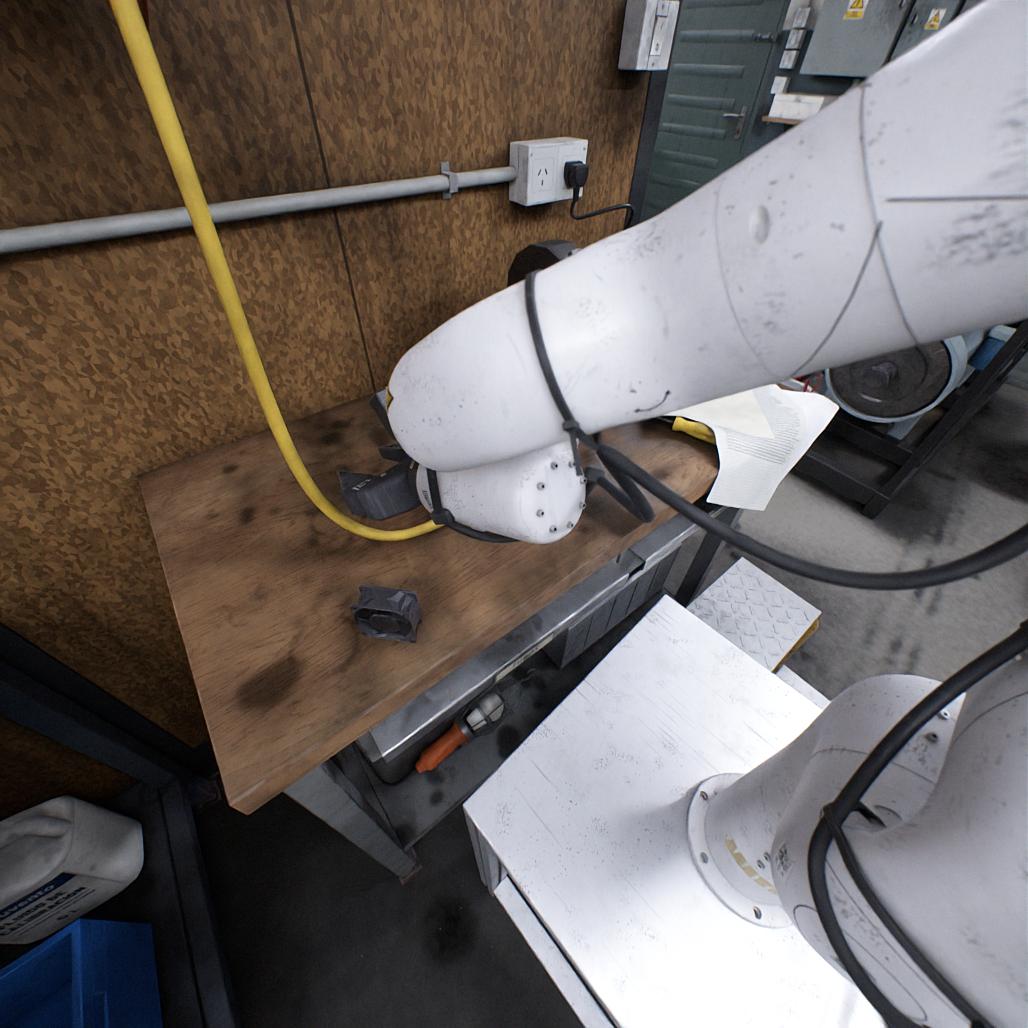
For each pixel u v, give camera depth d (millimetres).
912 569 1660
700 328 168
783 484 1977
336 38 515
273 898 994
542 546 564
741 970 402
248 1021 869
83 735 770
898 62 124
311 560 543
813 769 275
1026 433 2276
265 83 500
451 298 797
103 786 946
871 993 205
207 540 562
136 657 817
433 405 234
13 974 645
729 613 998
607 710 559
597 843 465
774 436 737
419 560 545
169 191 502
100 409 576
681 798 494
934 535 1780
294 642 468
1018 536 164
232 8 455
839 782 252
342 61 529
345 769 965
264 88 502
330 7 498
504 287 854
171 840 906
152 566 738
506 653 555
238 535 569
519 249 826
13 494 570
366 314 719
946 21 2228
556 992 902
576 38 677
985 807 163
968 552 1722
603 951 410
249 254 580
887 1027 380
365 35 529
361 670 448
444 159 659
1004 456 2141
